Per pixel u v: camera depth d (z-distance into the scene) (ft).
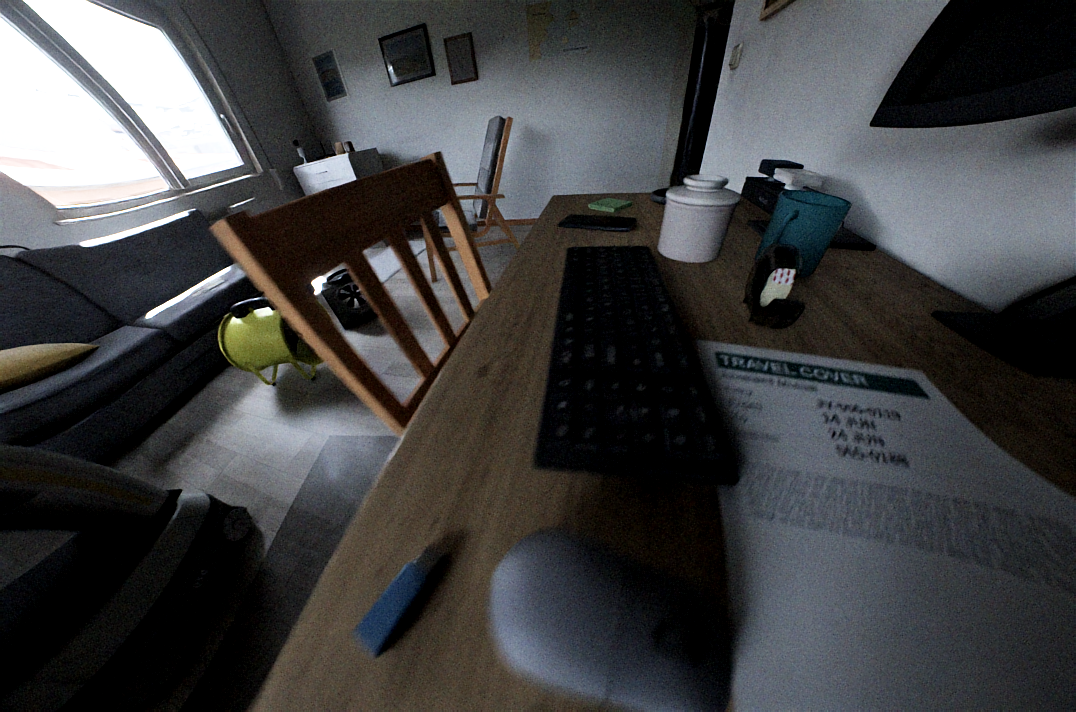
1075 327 0.609
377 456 3.300
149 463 3.382
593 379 0.706
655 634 0.306
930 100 0.752
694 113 1.685
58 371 3.041
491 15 6.013
